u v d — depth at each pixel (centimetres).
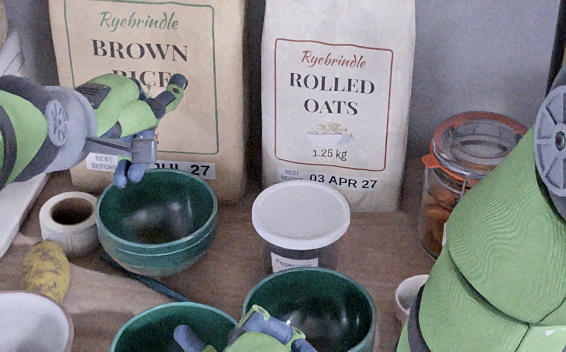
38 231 121.9
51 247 115.3
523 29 122.0
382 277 116.8
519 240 52.4
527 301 54.3
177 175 118.4
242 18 116.3
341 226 111.5
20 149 78.2
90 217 118.4
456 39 123.9
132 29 112.2
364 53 112.9
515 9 120.7
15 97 80.4
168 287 114.7
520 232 52.1
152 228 119.8
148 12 111.4
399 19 111.7
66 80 117.6
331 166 121.2
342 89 115.3
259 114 133.4
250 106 125.8
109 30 112.6
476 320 57.7
